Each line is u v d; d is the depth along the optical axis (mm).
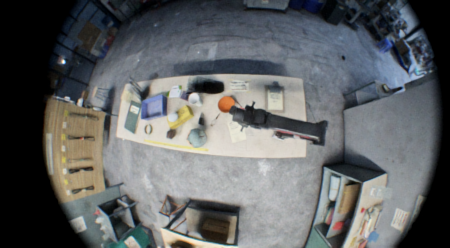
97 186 931
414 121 392
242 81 831
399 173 480
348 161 1380
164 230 745
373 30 1950
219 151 757
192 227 1232
